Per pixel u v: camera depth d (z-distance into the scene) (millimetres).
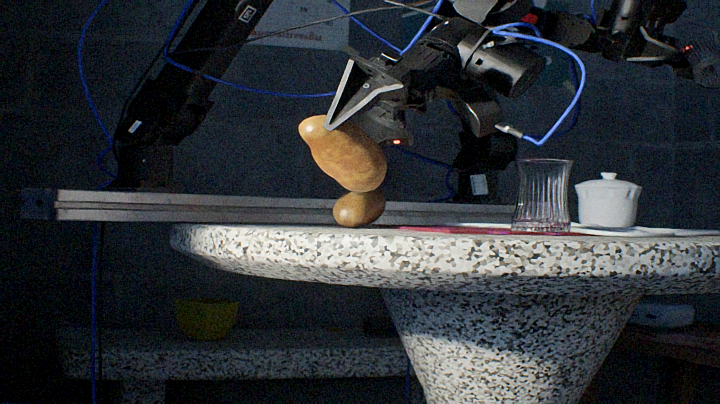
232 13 1036
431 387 1141
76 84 1926
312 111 2087
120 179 1070
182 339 1782
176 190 1079
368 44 2131
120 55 1957
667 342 1784
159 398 1678
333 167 918
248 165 2040
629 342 1861
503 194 2230
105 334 1794
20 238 1884
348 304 2106
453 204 1423
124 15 1958
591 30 1340
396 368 1775
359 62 887
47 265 1901
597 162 2315
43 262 1899
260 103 2051
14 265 1879
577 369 1092
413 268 820
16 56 1886
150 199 1048
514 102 2244
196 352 1659
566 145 2288
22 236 1886
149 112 1048
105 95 1945
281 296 2058
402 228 1084
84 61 1932
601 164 2319
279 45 2062
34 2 1898
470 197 1507
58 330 1825
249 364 1686
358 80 905
